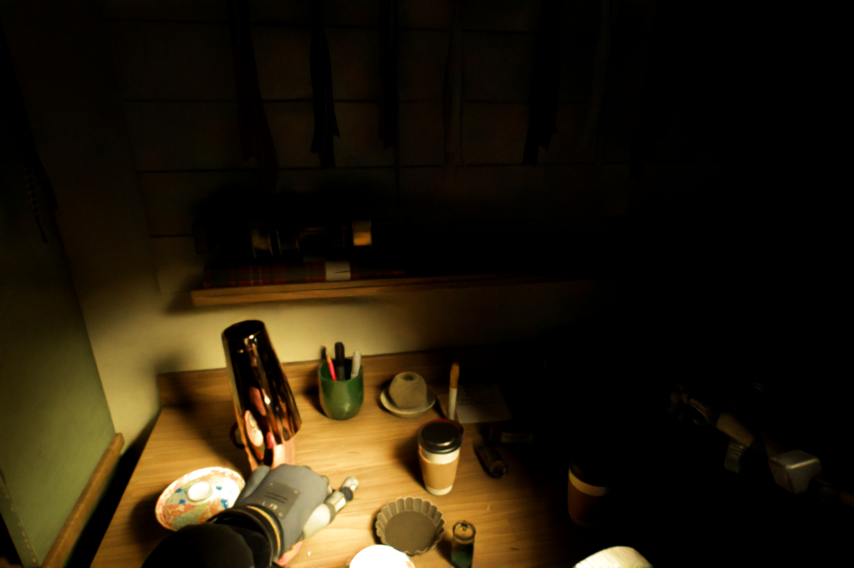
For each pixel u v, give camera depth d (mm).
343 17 777
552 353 957
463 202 933
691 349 1184
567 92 890
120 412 988
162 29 739
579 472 686
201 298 802
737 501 773
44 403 758
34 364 739
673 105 855
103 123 789
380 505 758
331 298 980
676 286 1129
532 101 844
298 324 988
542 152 924
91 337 919
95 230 848
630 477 818
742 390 511
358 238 833
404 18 794
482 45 832
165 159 807
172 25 739
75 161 802
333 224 820
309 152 846
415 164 888
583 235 1009
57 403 794
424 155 885
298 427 752
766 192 1052
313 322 992
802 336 1237
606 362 1149
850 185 1086
